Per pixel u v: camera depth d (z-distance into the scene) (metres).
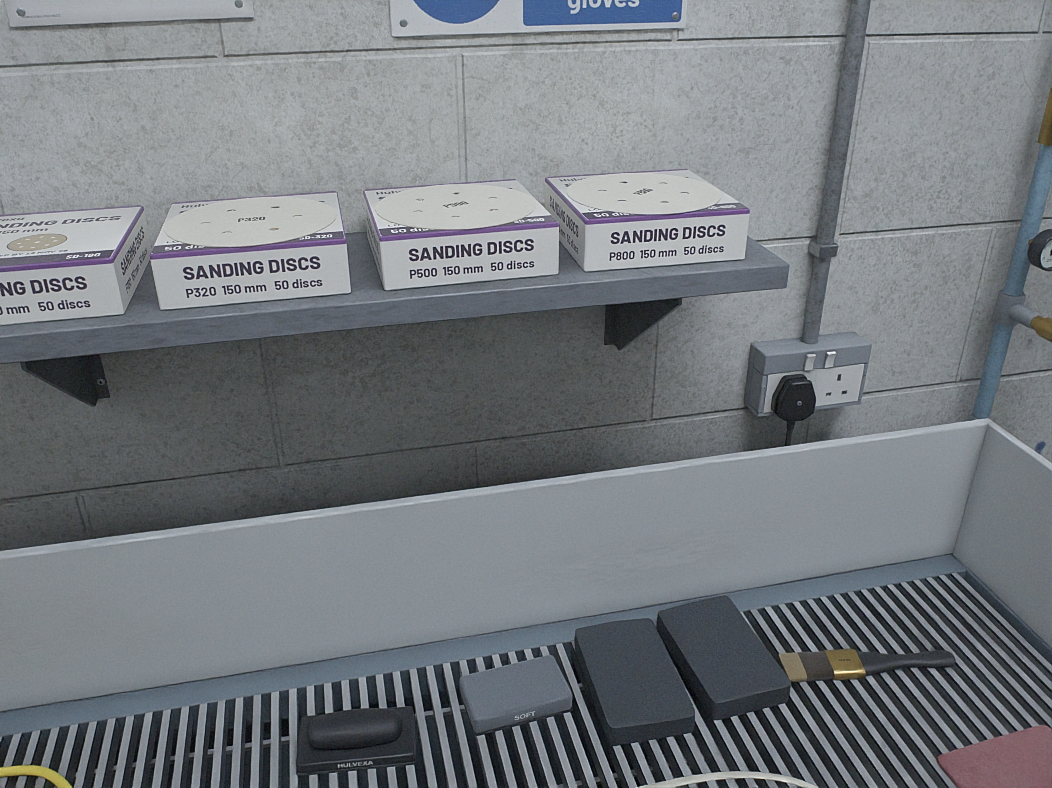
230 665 1.039
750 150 0.986
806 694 1.016
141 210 0.833
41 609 0.947
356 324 0.760
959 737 0.971
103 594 0.956
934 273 1.120
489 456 1.090
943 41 0.980
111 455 0.976
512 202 0.835
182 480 1.009
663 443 1.142
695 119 0.955
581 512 1.056
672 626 1.076
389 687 1.064
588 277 0.801
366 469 1.059
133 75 0.811
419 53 0.861
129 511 1.012
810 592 1.174
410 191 0.872
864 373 1.113
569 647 1.102
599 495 1.050
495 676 1.010
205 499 1.027
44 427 0.943
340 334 0.974
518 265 0.793
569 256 0.852
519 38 0.876
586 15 0.877
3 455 0.947
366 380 1.006
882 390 1.187
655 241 0.812
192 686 1.033
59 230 0.773
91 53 0.795
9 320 0.711
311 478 1.047
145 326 0.718
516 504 1.028
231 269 0.734
